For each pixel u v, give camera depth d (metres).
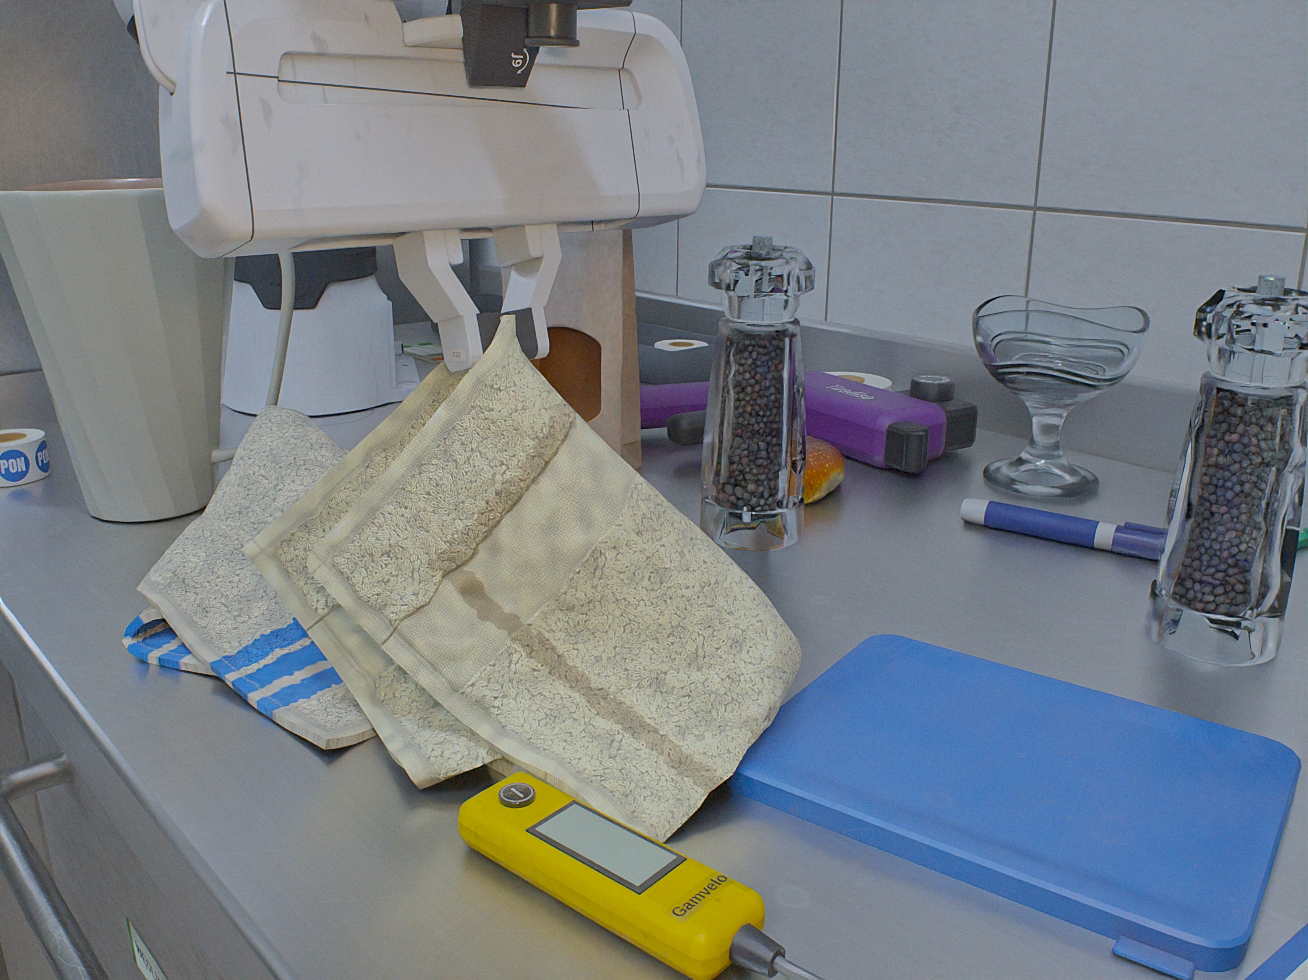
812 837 0.370
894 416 0.755
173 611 0.486
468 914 0.331
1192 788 0.382
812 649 0.504
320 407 0.896
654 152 0.419
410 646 0.393
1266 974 0.302
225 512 0.548
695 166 0.430
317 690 0.452
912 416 0.762
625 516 0.391
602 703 0.397
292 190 0.326
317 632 0.433
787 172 1.022
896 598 0.560
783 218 1.036
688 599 0.399
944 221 0.909
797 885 0.346
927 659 0.476
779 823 0.377
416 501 0.385
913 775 0.390
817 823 0.376
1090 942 0.320
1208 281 0.761
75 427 0.631
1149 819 0.364
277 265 0.866
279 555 0.430
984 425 0.880
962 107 0.875
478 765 0.391
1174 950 0.310
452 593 0.391
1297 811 0.382
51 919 0.460
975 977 0.307
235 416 0.895
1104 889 0.327
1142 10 0.756
